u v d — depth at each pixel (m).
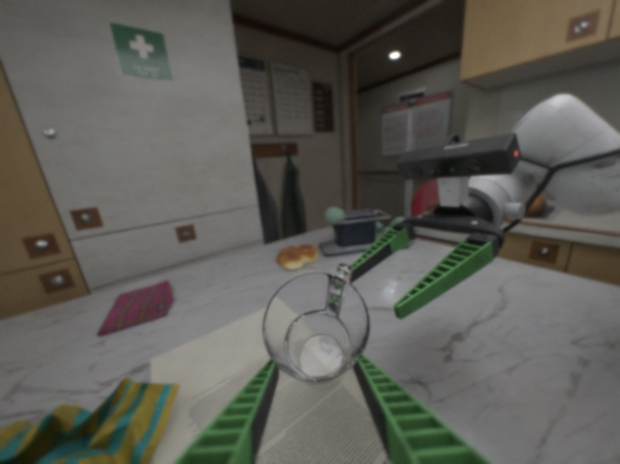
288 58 1.600
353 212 0.934
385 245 0.281
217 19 0.846
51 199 0.670
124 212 0.782
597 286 0.550
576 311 0.474
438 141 2.399
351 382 0.364
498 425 0.290
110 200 0.753
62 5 0.613
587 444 0.262
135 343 0.485
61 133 0.658
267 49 1.500
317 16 1.419
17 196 0.627
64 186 0.681
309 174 1.894
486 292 0.565
